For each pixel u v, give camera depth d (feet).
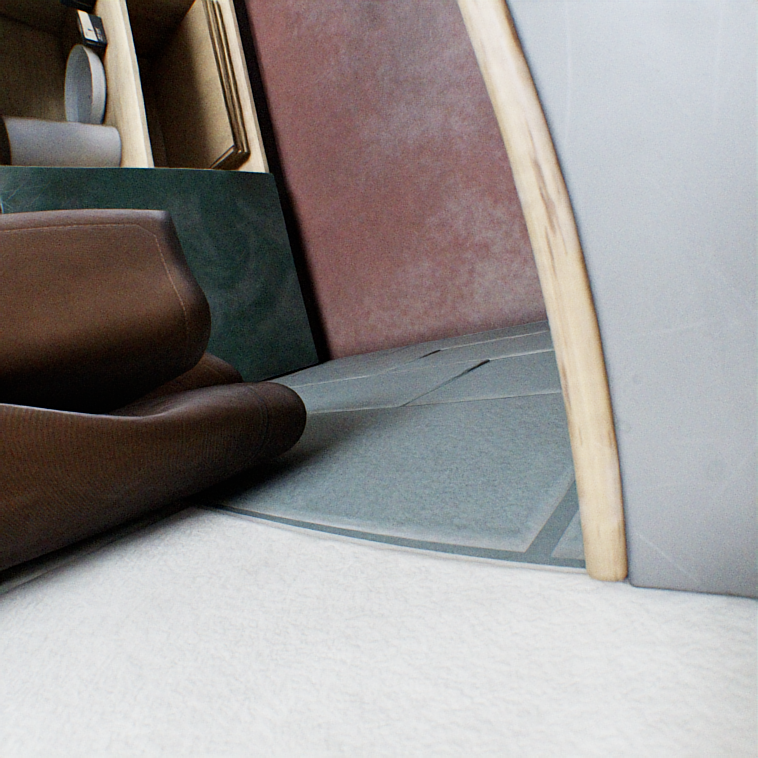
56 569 0.673
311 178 4.432
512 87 0.297
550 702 0.261
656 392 0.288
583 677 0.273
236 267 3.916
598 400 0.319
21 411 0.549
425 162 3.613
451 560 0.490
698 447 0.276
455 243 3.639
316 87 4.105
